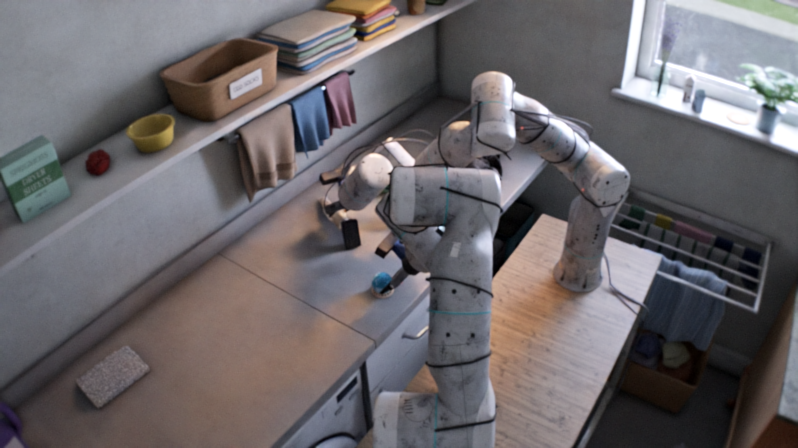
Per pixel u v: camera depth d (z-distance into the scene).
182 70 1.430
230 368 1.438
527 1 2.113
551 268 1.801
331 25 1.593
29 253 1.024
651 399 2.273
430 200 0.952
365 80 2.148
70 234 1.351
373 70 2.167
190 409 1.336
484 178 0.969
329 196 2.017
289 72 1.583
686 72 2.053
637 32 2.017
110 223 1.447
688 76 1.937
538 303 1.685
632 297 1.678
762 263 2.029
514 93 1.365
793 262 1.934
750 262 1.942
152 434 1.276
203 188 1.684
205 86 1.298
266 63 1.428
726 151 1.919
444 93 2.595
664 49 1.920
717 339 2.337
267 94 1.483
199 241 1.736
